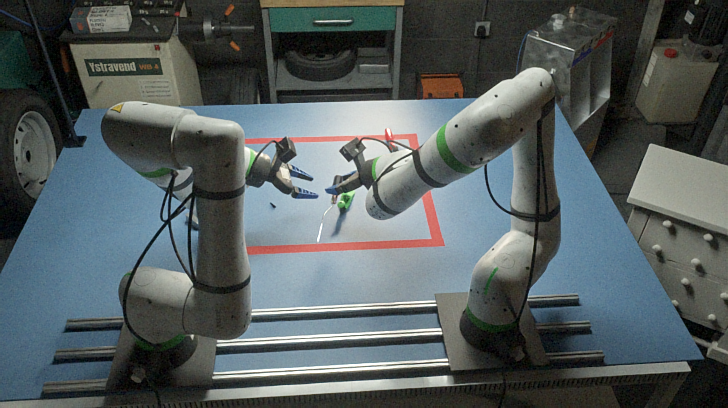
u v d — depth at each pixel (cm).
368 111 246.2
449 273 180.7
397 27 304.1
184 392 150.1
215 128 119.1
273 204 201.8
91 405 147.1
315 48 343.9
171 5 298.1
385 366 154.3
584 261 185.2
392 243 189.8
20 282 175.5
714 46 276.2
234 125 120.5
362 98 334.3
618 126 374.5
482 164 132.0
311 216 198.6
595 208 203.7
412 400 206.1
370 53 347.7
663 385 171.3
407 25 359.9
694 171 236.1
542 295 172.2
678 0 361.8
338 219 197.7
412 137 233.0
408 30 362.0
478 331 155.4
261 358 157.5
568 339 163.5
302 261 183.4
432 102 252.1
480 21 357.6
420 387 152.2
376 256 185.5
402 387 152.1
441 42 368.5
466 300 169.6
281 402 151.9
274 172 178.1
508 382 153.7
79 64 284.2
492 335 154.2
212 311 134.2
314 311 166.7
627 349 161.3
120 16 273.7
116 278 177.2
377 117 243.0
